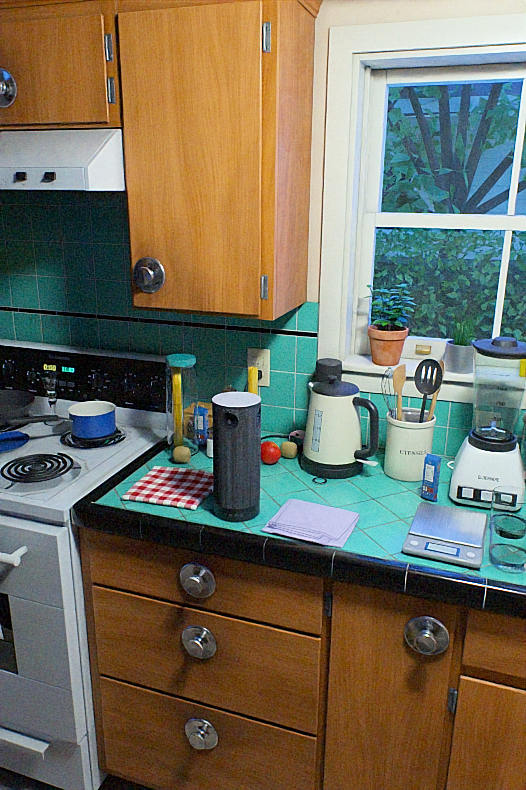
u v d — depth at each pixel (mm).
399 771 1413
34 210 2015
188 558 1441
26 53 1547
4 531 1525
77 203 1957
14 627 1611
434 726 1349
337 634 1365
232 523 1427
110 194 1911
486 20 1466
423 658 1311
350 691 1396
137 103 1490
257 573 1389
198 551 1428
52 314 2104
